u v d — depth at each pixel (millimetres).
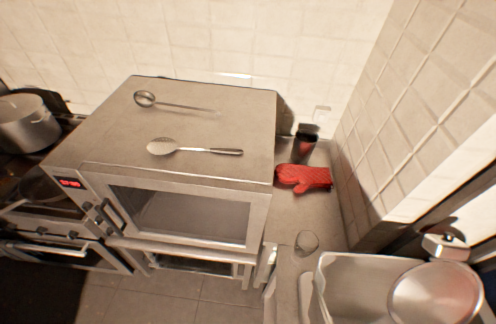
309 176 1135
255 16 917
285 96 1170
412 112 654
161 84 1115
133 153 784
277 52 1012
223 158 793
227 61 1068
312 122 1272
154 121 912
